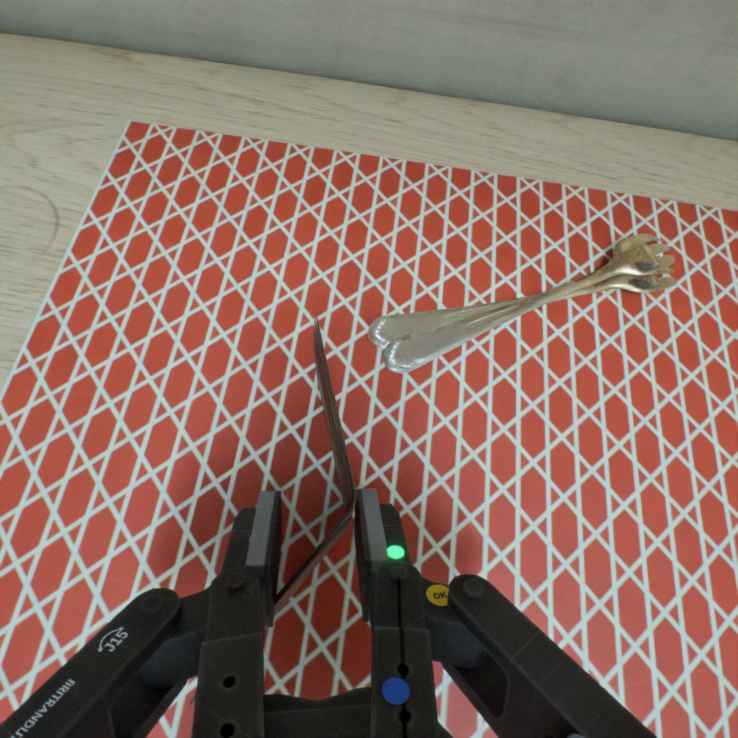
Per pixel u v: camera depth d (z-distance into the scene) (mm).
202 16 299
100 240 256
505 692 116
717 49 279
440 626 119
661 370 248
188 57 325
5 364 227
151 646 105
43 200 266
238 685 90
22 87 300
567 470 224
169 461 213
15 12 309
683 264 277
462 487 217
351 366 237
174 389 226
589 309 260
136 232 259
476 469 221
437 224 276
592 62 295
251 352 236
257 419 223
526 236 277
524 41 289
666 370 249
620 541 213
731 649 198
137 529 201
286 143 293
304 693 182
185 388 227
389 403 231
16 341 232
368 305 251
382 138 303
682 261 278
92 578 192
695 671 194
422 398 233
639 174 307
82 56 314
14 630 183
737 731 186
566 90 314
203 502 207
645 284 259
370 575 133
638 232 284
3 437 212
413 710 87
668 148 318
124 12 302
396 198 281
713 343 257
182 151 285
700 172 312
